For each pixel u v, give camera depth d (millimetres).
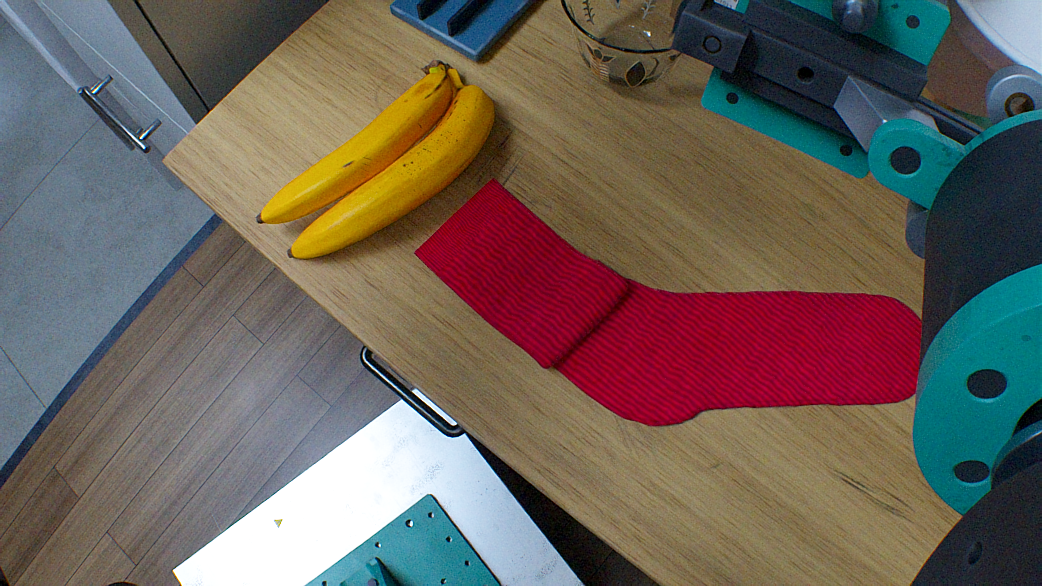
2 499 1287
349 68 589
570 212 547
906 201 550
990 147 113
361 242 540
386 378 579
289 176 558
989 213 101
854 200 550
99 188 1508
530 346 496
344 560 813
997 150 111
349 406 1356
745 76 150
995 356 88
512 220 539
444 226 538
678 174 556
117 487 1303
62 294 1429
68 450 1324
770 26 140
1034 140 105
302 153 565
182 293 1427
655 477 486
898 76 134
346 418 1349
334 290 529
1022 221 93
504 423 498
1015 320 83
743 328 513
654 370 503
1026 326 83
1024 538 67
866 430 494
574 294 507
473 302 520
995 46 163
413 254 537
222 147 568
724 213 546
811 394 498
